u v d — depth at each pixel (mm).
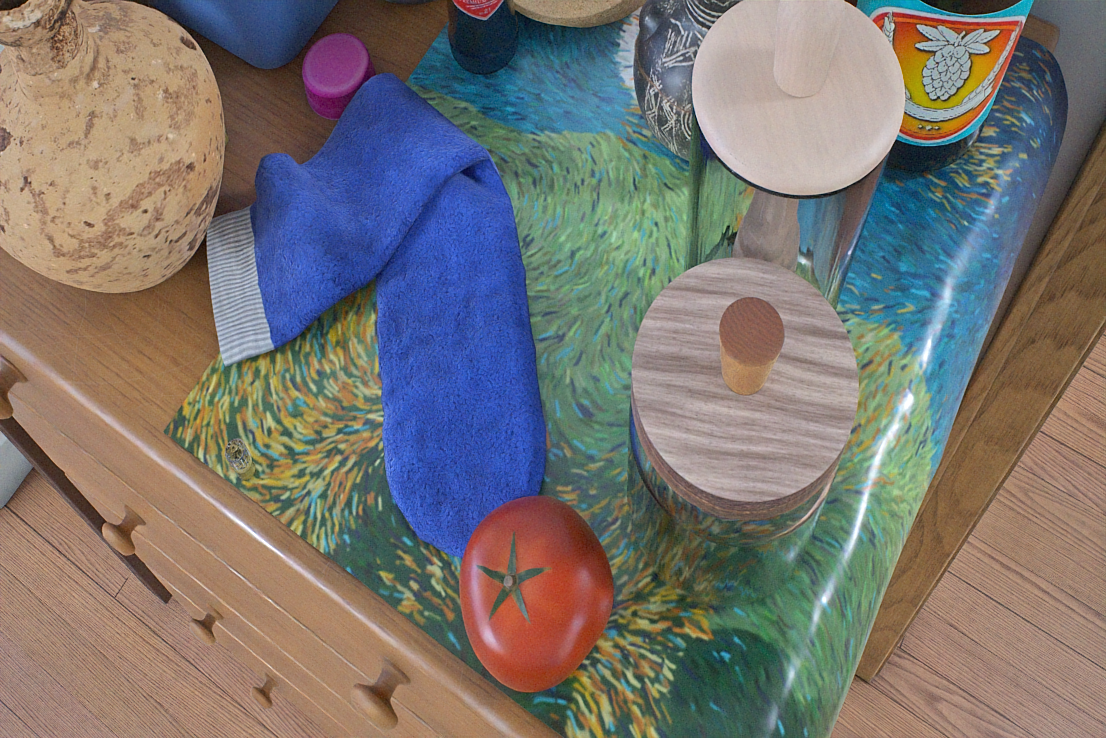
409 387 496
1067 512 1427
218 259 536
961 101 493
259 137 577
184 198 475
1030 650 1357
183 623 1442
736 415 378
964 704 1335
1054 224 674
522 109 573
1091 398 1492
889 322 503
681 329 394
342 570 474
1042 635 1364
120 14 489
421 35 600
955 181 535
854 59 384
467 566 421
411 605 464
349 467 493
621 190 546
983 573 1401
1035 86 557
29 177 455
